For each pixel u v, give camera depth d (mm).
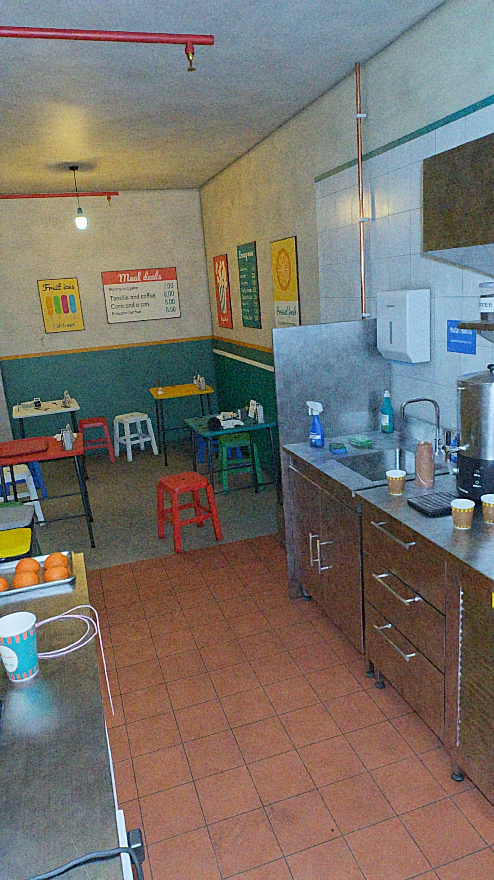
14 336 6193
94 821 948
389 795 2050
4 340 6173
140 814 2051
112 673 2826
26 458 3960
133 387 6690
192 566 3850
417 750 2233
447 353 2725
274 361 3005
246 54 2786
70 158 4593
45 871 872
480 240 1396
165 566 3879
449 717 1996
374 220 3149
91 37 2277
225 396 6664
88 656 1384
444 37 2434
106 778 1031
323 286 3859
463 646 1872
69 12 2242
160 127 3917
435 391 2858
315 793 2080
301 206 4005
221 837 1942
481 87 2281
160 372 6744
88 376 6512
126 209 6243
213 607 3338
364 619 2560
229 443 5052
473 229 1414
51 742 1125
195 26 2446
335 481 2530
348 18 2482
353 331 3098
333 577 2789
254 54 2793
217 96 3369
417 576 2056
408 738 2294
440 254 1631
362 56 2926
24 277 6095
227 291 5955
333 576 2787
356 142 3210
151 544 4233
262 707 2522
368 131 3081
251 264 5129
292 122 3941
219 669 2794
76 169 4895
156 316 6577
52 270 6160
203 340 6811
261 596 3416
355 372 3156
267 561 3839
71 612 1583
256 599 3388
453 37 2385
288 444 3124
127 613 3345
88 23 2345
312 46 2751
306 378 3078
